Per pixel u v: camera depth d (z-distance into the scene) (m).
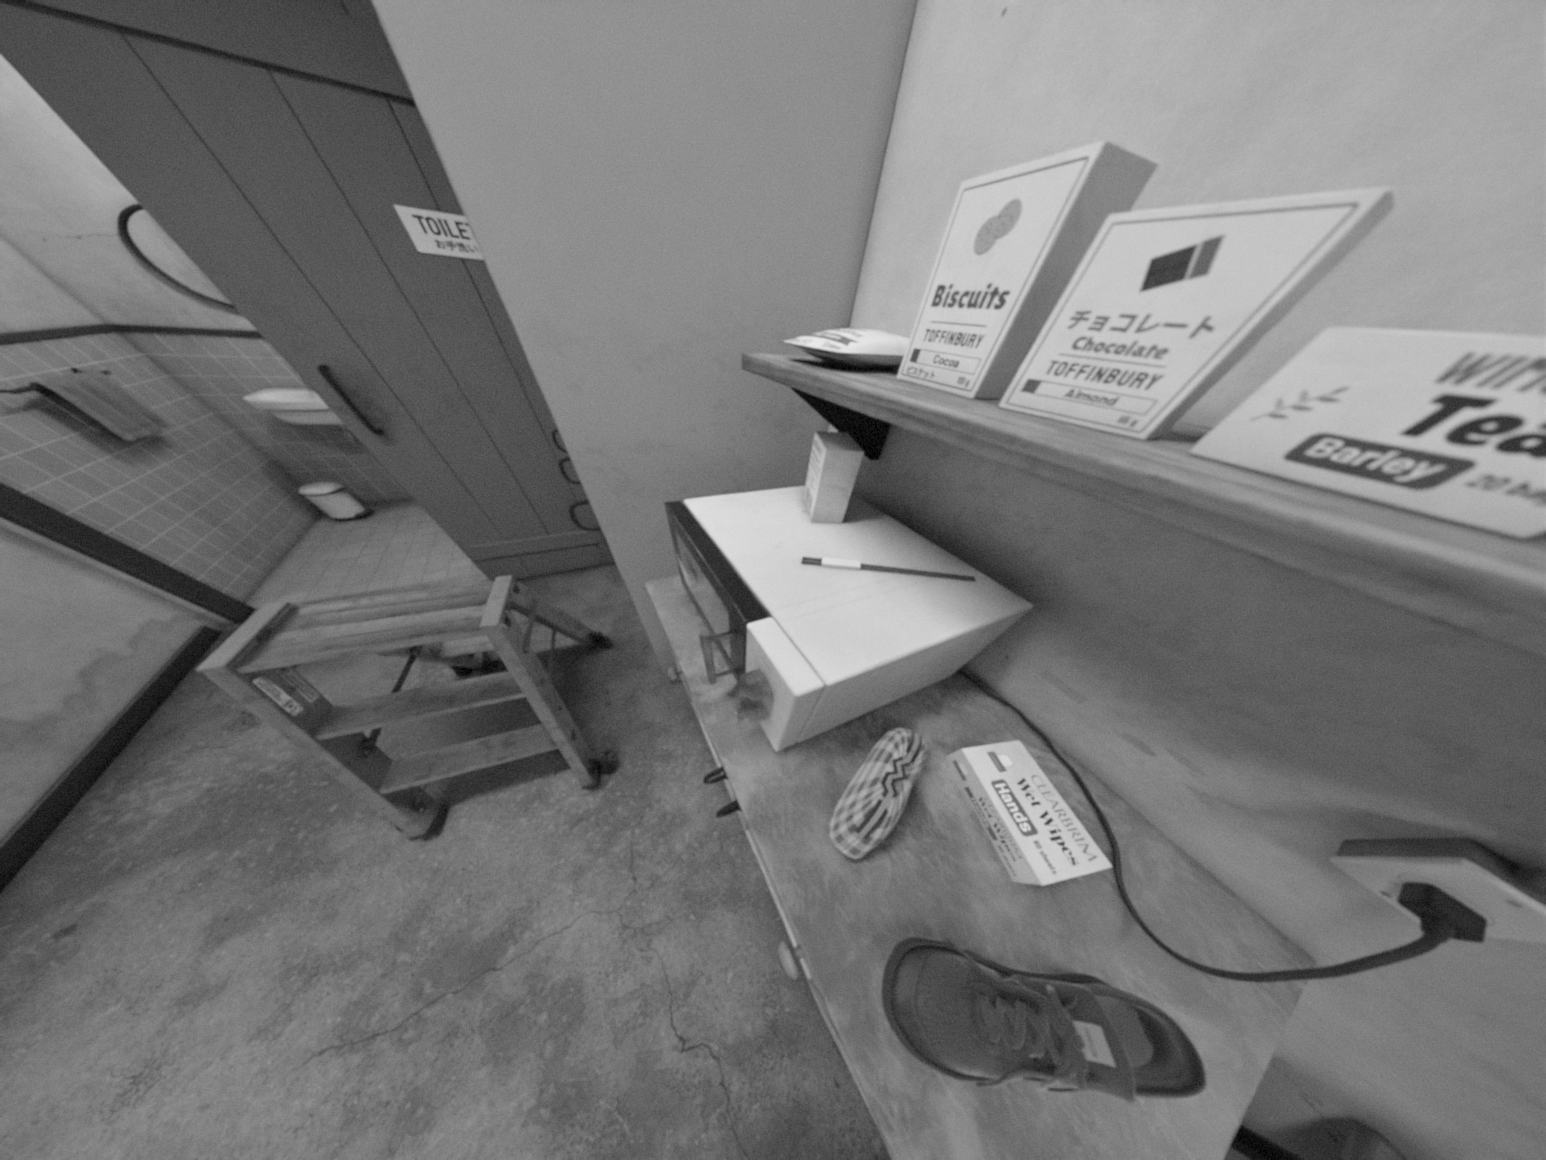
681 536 0.544
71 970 0.734
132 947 0.765
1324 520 0.138
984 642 0.489
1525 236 0.189
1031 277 0.254
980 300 0.291
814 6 0.355
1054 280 0.259
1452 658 0.247
